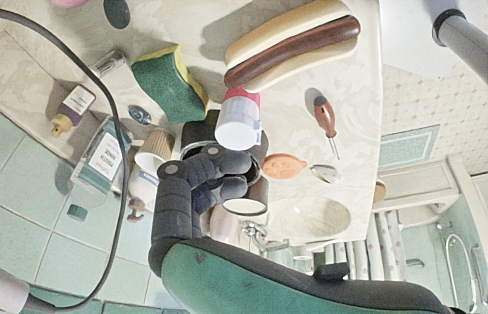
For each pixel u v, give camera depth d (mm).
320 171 398
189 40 217
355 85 249
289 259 1348
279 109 298
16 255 178
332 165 401
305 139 346
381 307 59
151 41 216
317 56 186
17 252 180
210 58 237
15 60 188
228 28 204
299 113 300
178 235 102
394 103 1179
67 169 277
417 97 1106
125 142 341
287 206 845
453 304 1374
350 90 256
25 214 203
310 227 869
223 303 69
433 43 581
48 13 166
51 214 240
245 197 406
